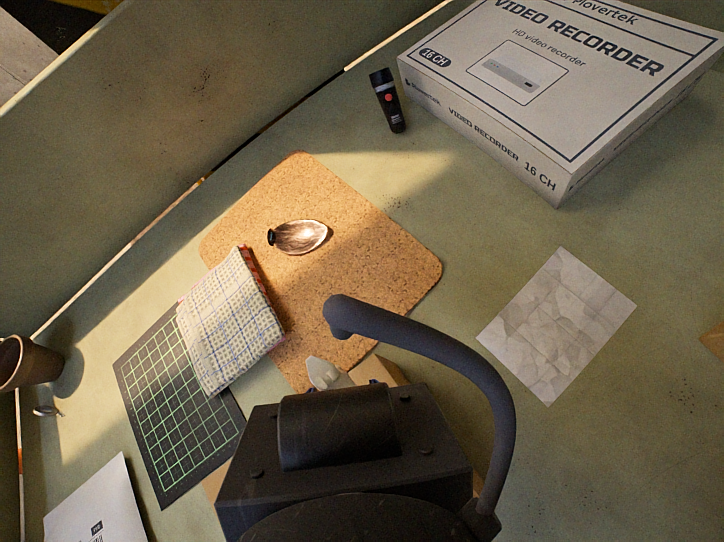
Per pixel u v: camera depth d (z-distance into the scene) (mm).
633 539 316
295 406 153
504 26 490
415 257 498
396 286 493
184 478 492
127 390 583
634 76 396
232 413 505
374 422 144
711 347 342
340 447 140
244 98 617
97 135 513
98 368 629
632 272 402
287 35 566
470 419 409
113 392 596
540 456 370
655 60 394
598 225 434
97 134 512
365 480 128
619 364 374
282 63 603
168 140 594
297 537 86
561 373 392
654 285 388
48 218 562
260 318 503
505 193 492
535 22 475
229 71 561
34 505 568
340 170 598
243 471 140
